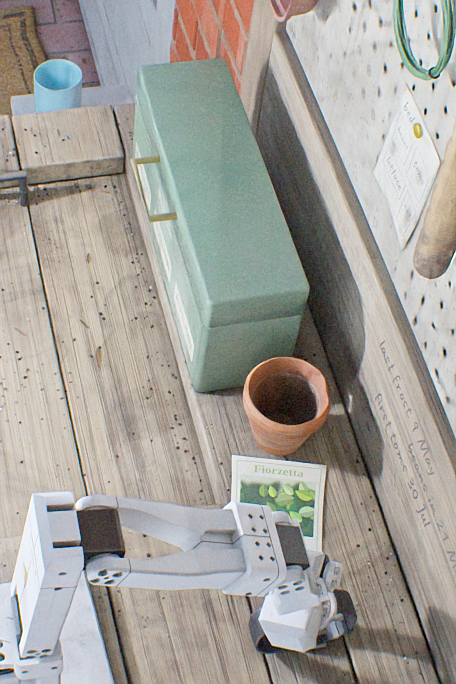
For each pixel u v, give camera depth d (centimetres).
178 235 106.3
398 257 95.7
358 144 100.6
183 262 105.7
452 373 88.5
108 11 243.5
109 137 126.9
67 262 120.4
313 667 95.2
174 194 105.6
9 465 106.4
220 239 102.7
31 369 112.6
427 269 82.6
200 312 101.9
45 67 173.9
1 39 263.4
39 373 112.4
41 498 71.2
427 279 90.6
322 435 108.2
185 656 94.7
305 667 95.2
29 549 73.5
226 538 77.2
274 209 105.4
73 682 90.8
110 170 126.9
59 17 271.1
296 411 107.3
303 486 104.6
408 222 91.9
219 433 107.2
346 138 103.2
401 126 90.7
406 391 95.1
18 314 116.1
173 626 96.1
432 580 95.0
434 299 89.9
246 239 103.0
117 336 115.8
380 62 93.0
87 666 91.7
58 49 264.2
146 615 96.4
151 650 94.7
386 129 94.0
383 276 98.5
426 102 85.7
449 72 81.1
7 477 105.7
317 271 113.1
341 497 104.7
